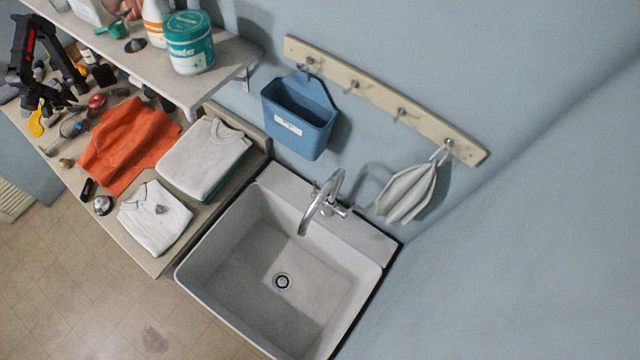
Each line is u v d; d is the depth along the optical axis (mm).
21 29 823
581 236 238
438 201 793
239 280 1275
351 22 543
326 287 1293
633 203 201
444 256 612
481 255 443
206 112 1187
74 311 1612
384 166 830
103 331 1588
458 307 409
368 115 719
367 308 977
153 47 729
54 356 1478
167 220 999
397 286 816
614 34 295
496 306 315
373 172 883
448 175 698
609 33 298
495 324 294
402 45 517
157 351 1585
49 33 911
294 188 1137
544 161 395
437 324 437
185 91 664
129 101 1123
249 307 1230
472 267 449
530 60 383
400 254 1050
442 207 800
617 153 247
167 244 960
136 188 1052
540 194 360
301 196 1125
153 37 696
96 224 1878
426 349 413
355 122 767
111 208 1004
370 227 1094
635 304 159
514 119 476
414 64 533
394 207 881
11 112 1162
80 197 969
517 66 404
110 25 772
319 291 1283
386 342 595
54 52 985
